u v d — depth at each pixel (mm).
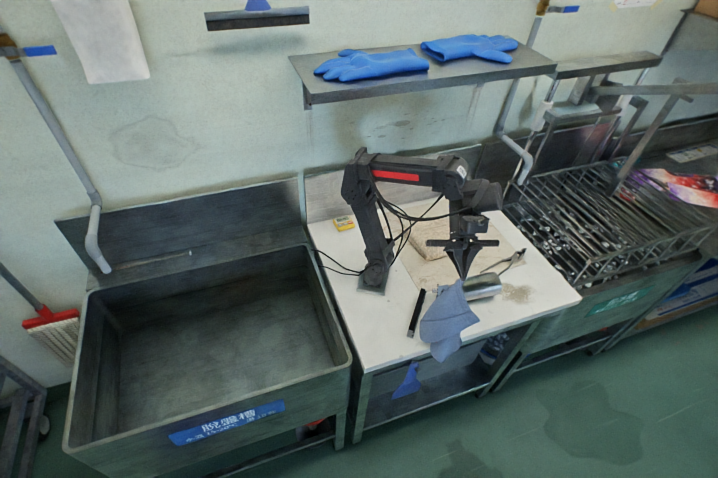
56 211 1117
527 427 1731
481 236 1385
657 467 1632
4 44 786
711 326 2140
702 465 1643
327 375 1018
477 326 1123
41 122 943
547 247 1518
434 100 1284
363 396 1254
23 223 1109
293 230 1380
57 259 1232
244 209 1264
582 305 1311
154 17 870
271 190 1246
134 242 1211
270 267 1360
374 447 1653
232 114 1088
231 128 1116
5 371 1423
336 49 1056
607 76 1309
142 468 1044
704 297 1950
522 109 1446
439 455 1639
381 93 933
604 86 1283
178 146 1101
